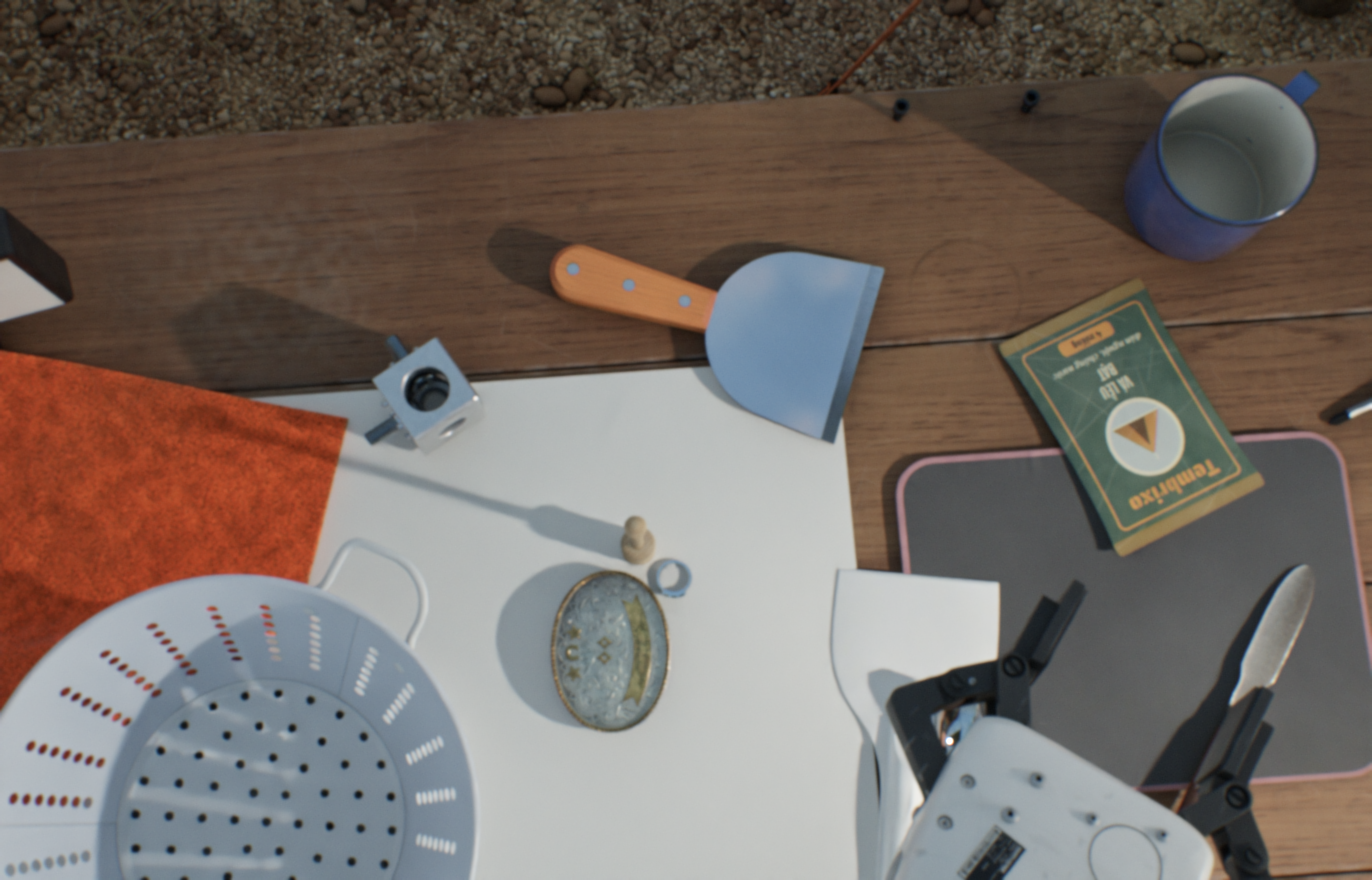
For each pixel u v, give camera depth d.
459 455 1.020
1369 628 1.004
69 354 1.033
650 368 1.034
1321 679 0.998
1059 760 0.631
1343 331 1.041
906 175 1.058
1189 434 1.020
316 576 1.006
